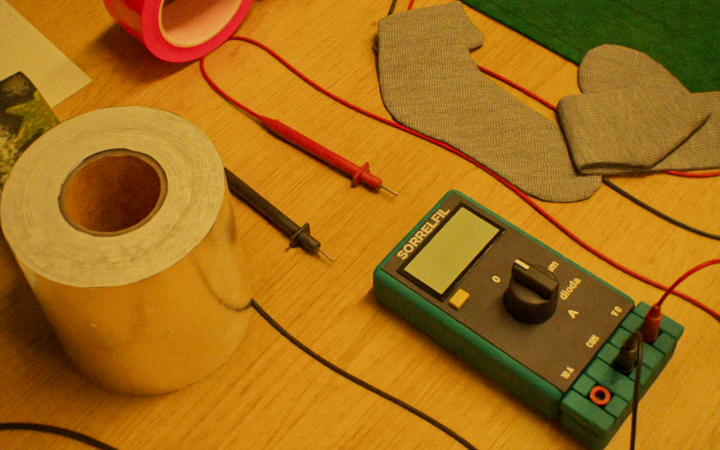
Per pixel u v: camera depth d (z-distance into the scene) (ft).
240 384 2.385
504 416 2.314
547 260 2.385
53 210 2.136
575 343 2.268
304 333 2.449
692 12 2.925
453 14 2.893
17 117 2.370
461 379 2.367
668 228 2.560
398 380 2.373
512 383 2.289
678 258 2.513
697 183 2.628
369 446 2.291
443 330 2.342
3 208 2.144
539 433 2.289
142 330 2.166
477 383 2.360
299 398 2.360
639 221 2.575
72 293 2.059
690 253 2.519
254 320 2.473
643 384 2.218
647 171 2.634
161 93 2.870
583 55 2.859
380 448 2.287
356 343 2.428
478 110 2.763
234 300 2.331
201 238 2.083
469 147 2.704
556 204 2.613
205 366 2.369
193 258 2.087
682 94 2.712
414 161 2.705
